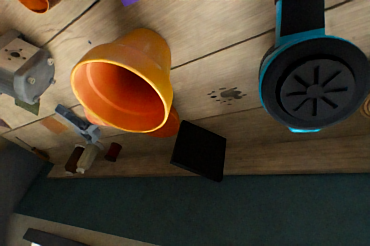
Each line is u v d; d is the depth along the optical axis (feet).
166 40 1.053
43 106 1.918
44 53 1.221
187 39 1.021
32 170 3.632
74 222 2.320
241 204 1.456
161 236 1.631
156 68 0.795
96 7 0.996
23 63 1.134
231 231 1.378
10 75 1.095
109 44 0.774
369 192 1.128
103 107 1.064
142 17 0.982
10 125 2.494
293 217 1.241
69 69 1.410
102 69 1.017
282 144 1.496
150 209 1.861
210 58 1.078
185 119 1.564
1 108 2.165
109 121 1.064
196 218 1.570
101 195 2.370
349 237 1.057
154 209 1.837
